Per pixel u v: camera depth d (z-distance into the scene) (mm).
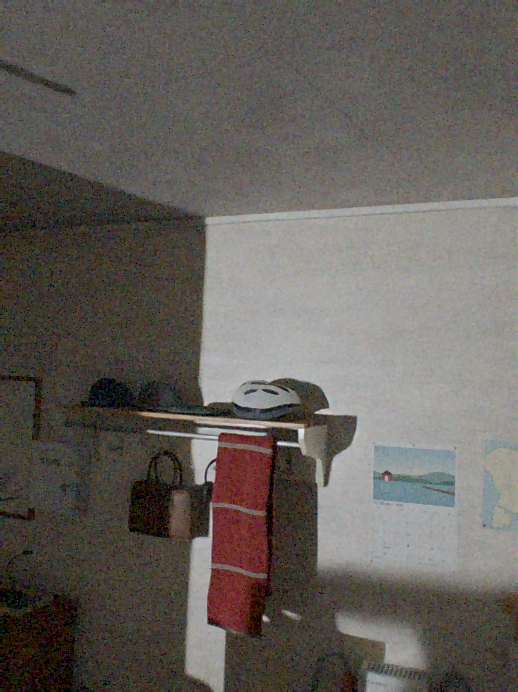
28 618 2352
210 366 2428
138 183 2062
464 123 1468
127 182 2056
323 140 1618
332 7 1032
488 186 1923
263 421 2012
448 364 2073
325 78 1281
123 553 2522
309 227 2308
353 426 2185
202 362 2443
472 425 2028
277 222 2361
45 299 2786
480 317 2043
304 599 2207
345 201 2162
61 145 1737
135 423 2545
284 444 2016
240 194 2137
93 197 2253
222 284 2434
